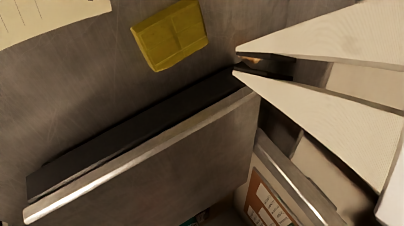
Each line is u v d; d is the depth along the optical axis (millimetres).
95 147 273
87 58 227
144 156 256
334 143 52
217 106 286
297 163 616
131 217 341
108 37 225
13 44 171
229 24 302
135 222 362
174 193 363
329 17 54
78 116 268
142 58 266
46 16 175
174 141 265
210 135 298
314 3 290
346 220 509
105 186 249
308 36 62
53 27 185
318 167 531
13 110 211
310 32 61
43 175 254
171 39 251
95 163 259
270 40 82
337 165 462
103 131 308
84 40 212
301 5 312
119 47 240
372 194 392
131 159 252
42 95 222
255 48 93
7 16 154
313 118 60
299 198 353
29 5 160
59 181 248
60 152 287
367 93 319
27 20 167
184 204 423
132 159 252
